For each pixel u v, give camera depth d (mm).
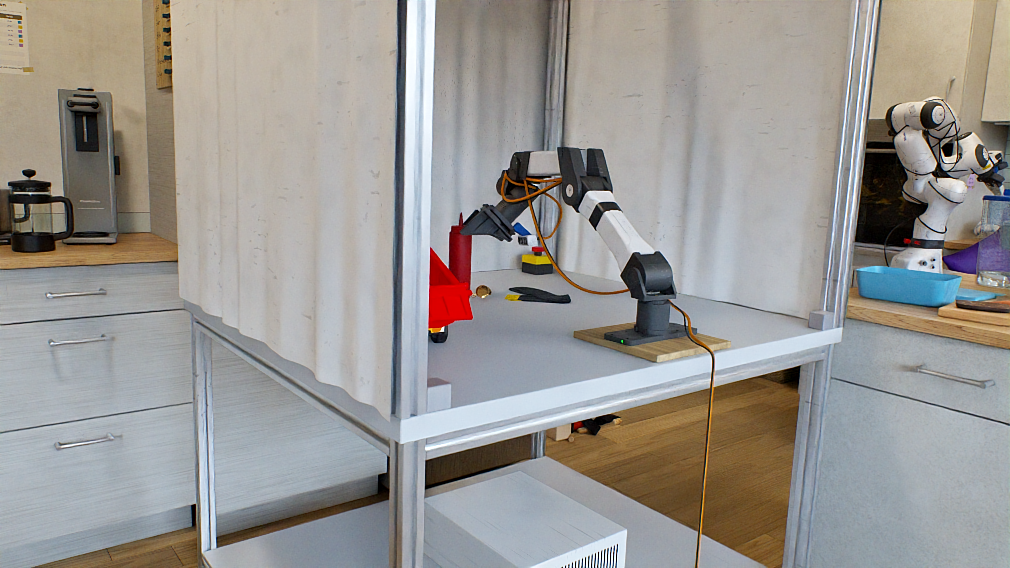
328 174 1064
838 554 1776
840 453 1755
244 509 2379
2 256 1927
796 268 1757
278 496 2373
